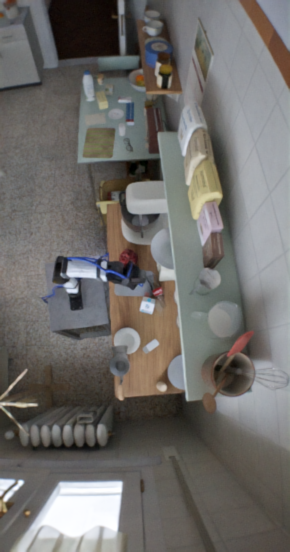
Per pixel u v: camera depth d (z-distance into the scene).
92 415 1.461
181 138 0.992
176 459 1.116
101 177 2.727
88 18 3.637
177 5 1.254
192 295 0.878
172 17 1.412
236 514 0.657
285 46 0.461
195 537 0.575
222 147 0.931
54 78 3.170
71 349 2.264
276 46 0.489
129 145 1.909
